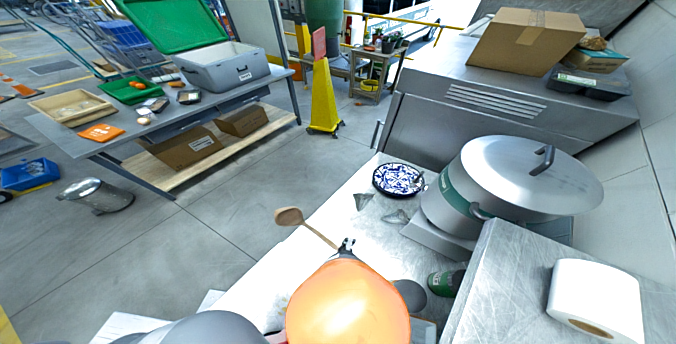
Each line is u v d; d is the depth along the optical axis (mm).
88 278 1437
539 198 389
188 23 1655
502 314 267
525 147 479
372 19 4028
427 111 904
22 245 1583
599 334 233
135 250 1574
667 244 374
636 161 543
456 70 786
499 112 755
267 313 655
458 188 494
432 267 760
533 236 342
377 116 2894
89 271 1468
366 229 857
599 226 511
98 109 1366
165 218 1761
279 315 652
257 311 658
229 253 1572
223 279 1449
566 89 664
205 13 1719
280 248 796
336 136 2490
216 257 1550
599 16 1219
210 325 234
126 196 1805
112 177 2055
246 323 265
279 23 1702
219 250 1586
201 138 1873
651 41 859
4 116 2722
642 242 409
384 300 196
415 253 793
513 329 257
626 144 610
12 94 3109
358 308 181
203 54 1744
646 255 390
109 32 2283
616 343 227
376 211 917
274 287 705
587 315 222
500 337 251
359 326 173
